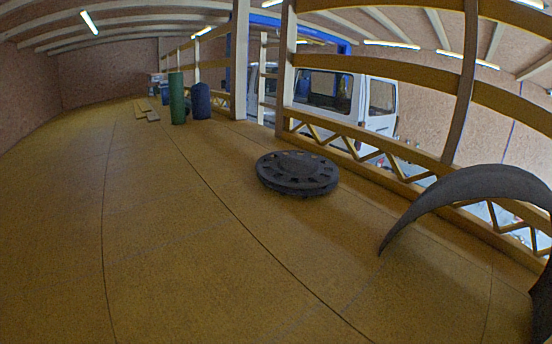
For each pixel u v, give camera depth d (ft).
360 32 11.244
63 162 3.254
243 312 1.327
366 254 1.888
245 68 5.824
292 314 1.332
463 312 1.041
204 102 6.159
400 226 1.621
